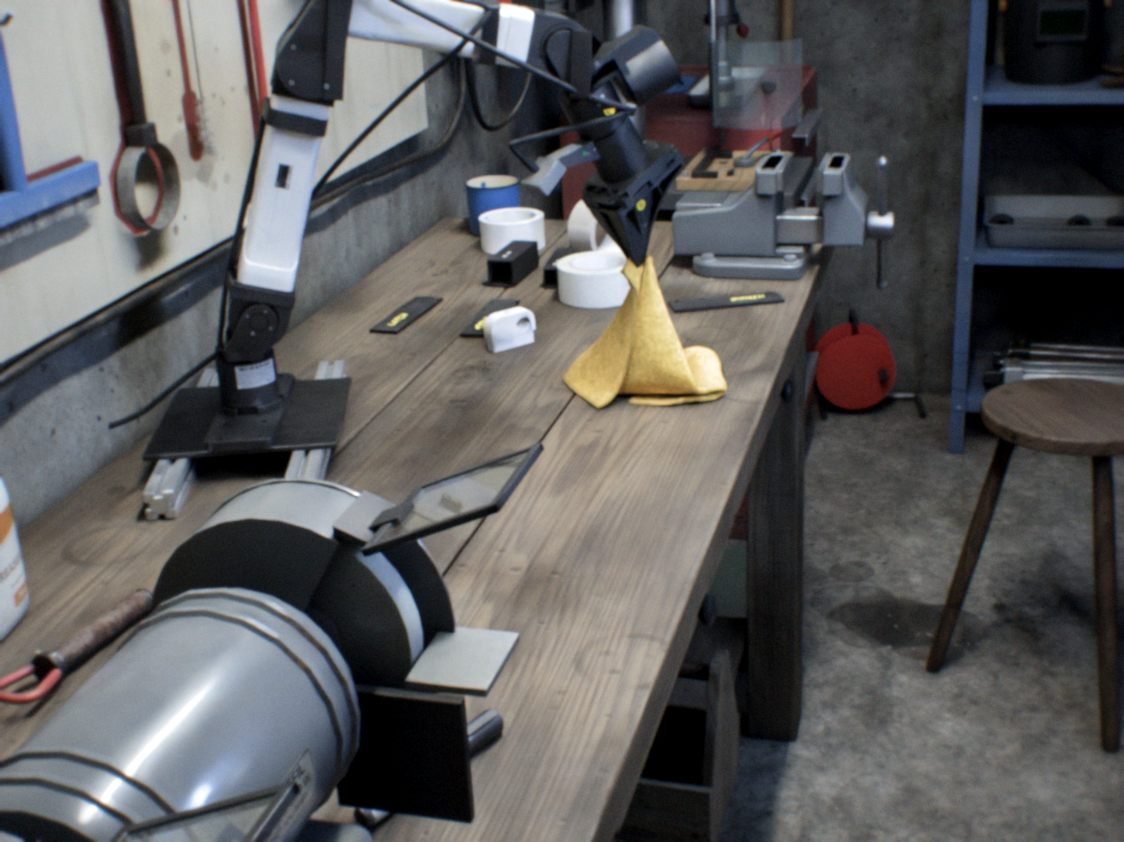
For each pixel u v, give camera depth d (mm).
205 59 1667
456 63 2516
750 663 2509
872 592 3024
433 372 1764
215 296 1758
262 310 1485
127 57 1483
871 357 3836
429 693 834
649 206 1581
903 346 4025
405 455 1529
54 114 1401
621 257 2020
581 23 3277
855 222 2018
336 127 2015
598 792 973
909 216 3890
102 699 700
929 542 3218
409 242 2351
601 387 1646
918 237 3904
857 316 4030
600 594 1226
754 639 2490
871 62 3772
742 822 2349
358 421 1627
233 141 1740
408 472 1487
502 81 2762
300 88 1412
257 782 700
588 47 1449
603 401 1627
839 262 3988
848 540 3248
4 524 1202
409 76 2261
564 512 1378
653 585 1235
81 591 1282
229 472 1512
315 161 1464
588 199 1564
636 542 1312
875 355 3833
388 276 2168
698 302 1949
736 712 2091
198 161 1664
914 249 3918
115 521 1414
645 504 1385
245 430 1493
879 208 2033
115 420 1565
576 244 2159
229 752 693
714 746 1950
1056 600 2953
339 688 783
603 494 1411
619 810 1005
